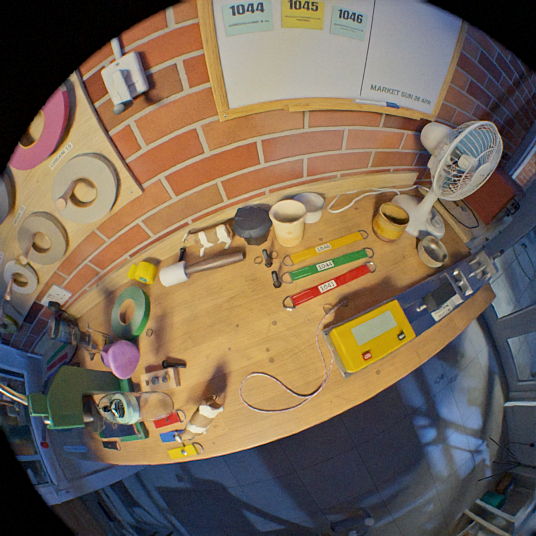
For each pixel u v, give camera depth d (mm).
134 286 398
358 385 357
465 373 1175
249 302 414
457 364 1205
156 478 816
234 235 477
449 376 1175
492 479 714
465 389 1129
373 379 361
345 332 328
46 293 219
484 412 1035
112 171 172
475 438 956
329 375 364
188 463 924
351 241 470
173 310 403
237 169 352
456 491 766
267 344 384
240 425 324
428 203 440
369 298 421
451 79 153
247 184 403
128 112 109
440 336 391
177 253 460
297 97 227
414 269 451
